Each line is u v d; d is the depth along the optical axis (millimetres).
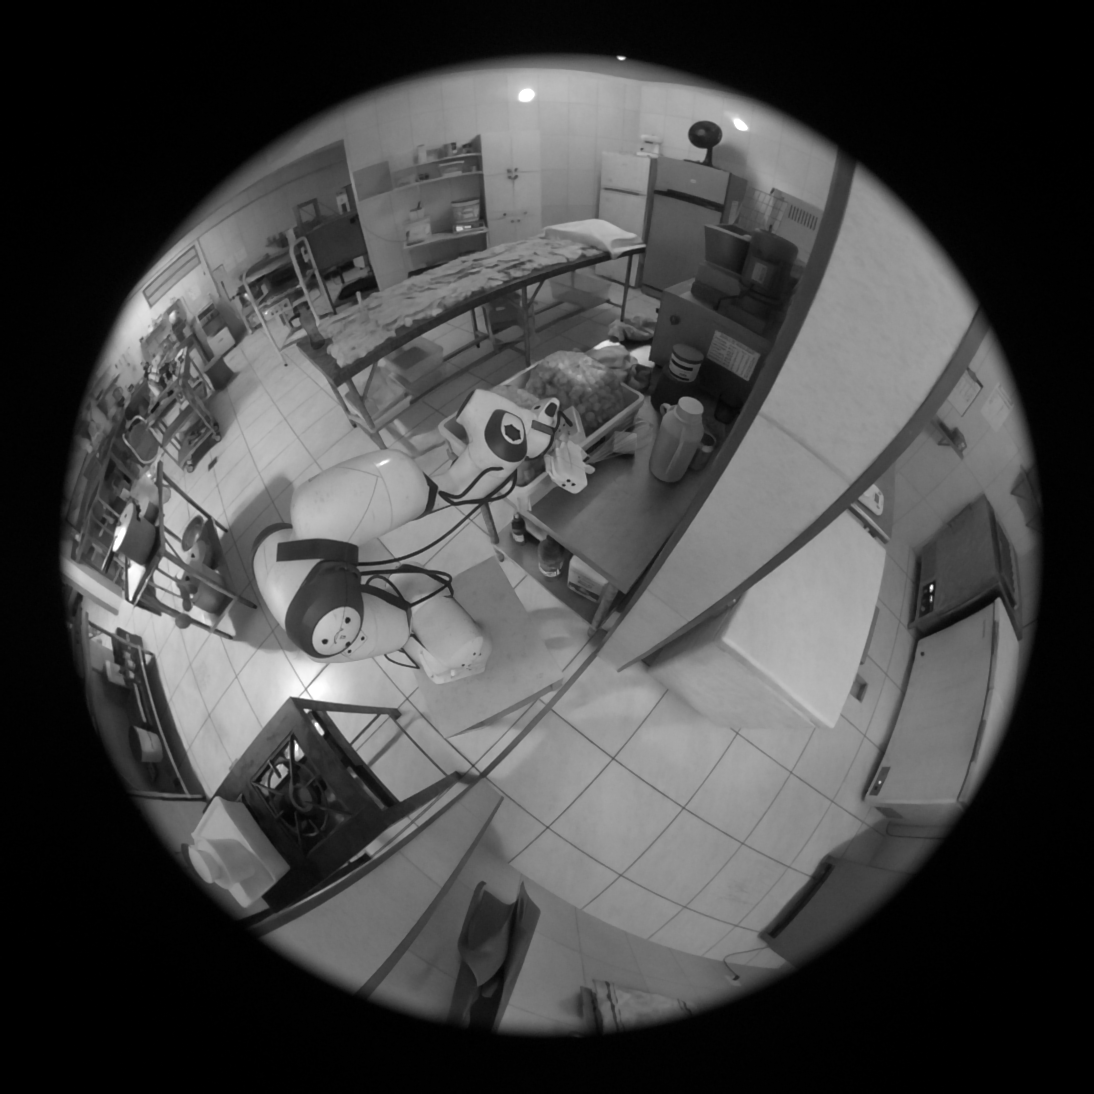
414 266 2976
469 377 2506
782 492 335
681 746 1395
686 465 923
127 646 1179
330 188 2903
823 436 252
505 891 891
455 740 1419
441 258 3006
